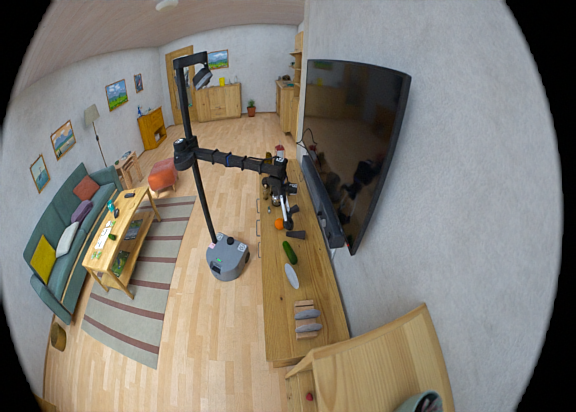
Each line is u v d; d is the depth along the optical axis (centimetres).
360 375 22.3
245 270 147.5
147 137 318.1
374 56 41.5
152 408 58.4
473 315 14.0
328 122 75.8
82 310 80.9
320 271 89.2
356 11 41.7
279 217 115.5
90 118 123.6
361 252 65.6
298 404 56.7
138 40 177.3
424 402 10.7
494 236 11.4
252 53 378.2
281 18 284.5
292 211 117.3
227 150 305.8
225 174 249.4
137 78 250.1
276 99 450.0
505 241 8.5
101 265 82.6
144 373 74.4
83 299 89.2
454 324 18.8
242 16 257.0
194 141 91.2
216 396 78.7
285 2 188.3
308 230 108.6
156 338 95.8
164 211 192.3
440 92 20.9
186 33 285.7
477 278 14.8
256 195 217.2
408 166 37.1
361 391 20.2
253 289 136.0
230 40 345.5
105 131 185.3
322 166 89.7
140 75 258.4
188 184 232.6
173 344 97.1
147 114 287.0
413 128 32.9
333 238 75.3
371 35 39.1
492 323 8.3
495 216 11.2
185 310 117.4
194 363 91.4
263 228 108.6
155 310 111.1
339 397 20.2
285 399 81.5
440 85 20.3
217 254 137.7
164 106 409.1
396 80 28.6
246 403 78.3
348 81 51.6
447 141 22.4
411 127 33.6
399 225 42.6
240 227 180.9
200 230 175.5
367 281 60.3
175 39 302.3
